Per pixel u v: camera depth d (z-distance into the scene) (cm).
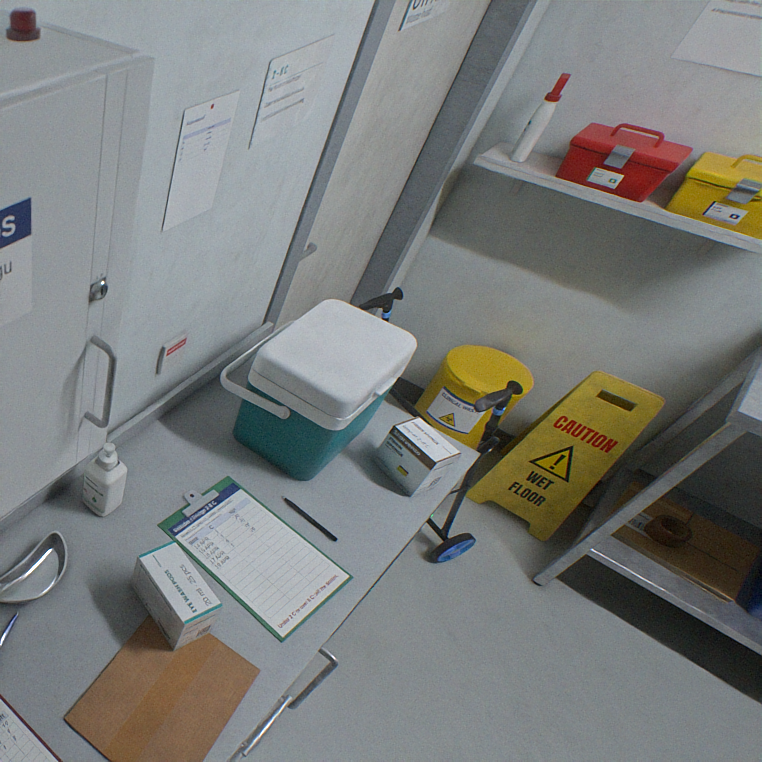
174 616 104.4
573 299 215.0
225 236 128.1
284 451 134.4
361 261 231.3
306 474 134.2
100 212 59.5
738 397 157.7
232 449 143.0
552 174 190.7
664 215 172.7
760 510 205.3
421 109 185.0
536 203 209.2
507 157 199.3
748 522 206.3
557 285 216.4
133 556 123.6
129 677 106.7
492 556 225.1
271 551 123.7
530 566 222.2
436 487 135.0
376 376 120.4
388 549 124.4
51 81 48.8
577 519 236.0
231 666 107.8
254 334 164.2
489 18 175.4
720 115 168.6
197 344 150.1
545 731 184.1
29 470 79.8
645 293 199.6
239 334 165.2
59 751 99.2
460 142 197.8
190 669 107.5
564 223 206.2
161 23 81.7
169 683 105.9
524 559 224.2
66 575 120.8
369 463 139.8
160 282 120.7
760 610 180.7
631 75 177.5
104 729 100.9
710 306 189.5
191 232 117.8
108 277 66.8
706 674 195.4
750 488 204.4
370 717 187.2
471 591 215.6
